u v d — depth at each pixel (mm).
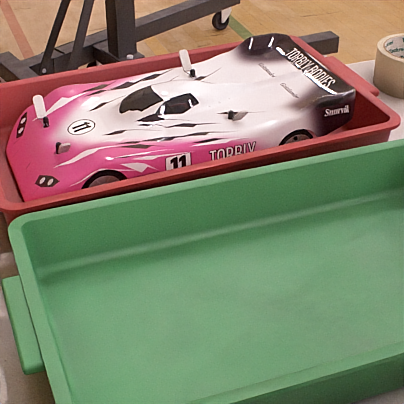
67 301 654
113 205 682
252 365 594
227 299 656
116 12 2406
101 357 601
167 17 2789
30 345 543
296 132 798
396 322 632
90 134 787
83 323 632
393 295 659
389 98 963
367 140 800
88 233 686
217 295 660
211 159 774
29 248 669
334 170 747
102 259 698
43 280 675
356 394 559
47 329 554
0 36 3024
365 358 530
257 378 583
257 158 746
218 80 870
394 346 539
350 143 793
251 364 595
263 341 615
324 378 519
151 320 635
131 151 749
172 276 680
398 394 576
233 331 625
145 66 922
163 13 2801
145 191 697
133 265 692
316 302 652
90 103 837
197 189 704
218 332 624
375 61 985
